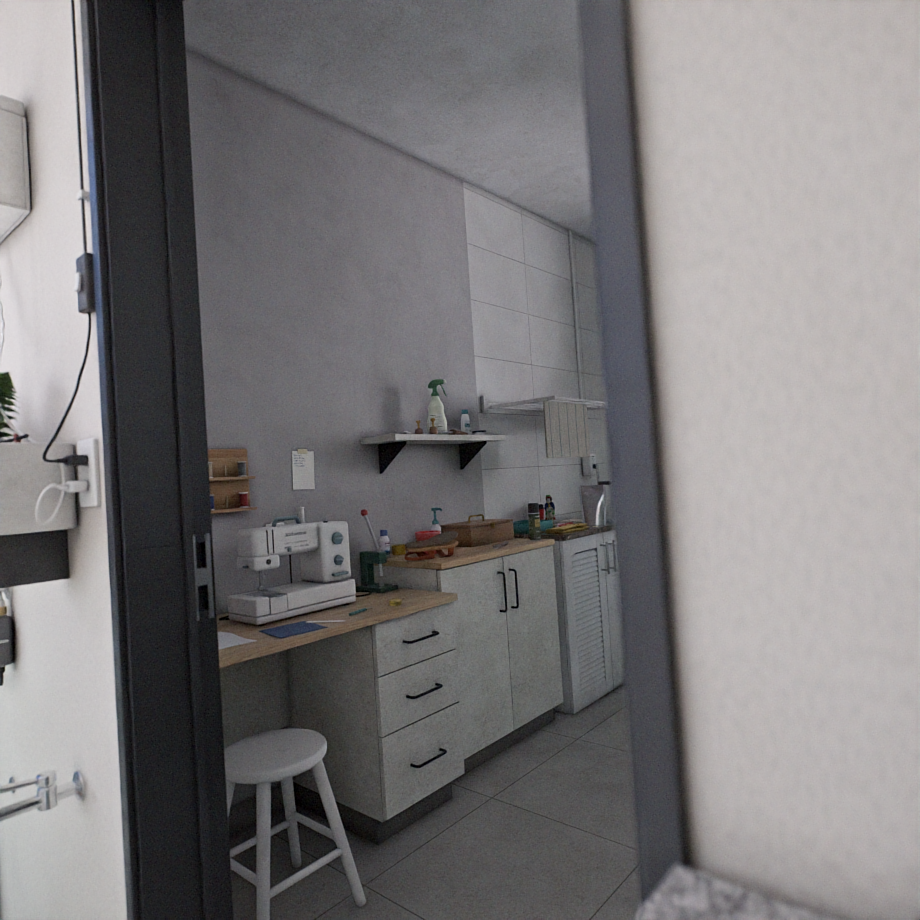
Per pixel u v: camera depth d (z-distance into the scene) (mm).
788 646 400
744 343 413
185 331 1171
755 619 413
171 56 1184
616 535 476
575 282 4197
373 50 2311
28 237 1357
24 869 1487
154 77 1157
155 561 1103
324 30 2193
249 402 2337
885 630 366
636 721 456
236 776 1632
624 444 457
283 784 1892
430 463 3042
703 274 429
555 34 2288
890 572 364
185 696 1128
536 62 2438
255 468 2339
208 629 1167
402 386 2934
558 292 4027
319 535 2167
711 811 434
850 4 370
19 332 1414
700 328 431
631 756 472
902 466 359
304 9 2091
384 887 1837
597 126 465
